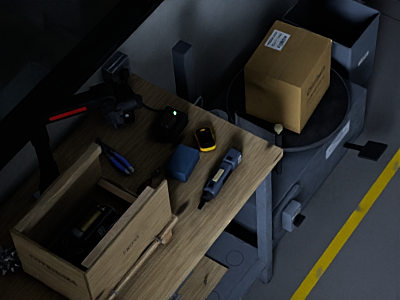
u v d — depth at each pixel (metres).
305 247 4.844
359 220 4.912
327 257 4.807
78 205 3.849
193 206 3.915
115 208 3.863
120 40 4.170
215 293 4.525
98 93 3.625
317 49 4.655
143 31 4.314
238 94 4.922
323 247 4.839
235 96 4.916
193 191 3.954
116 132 4.134
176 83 4.387
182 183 3.978
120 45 4.186
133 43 4.289
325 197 4.997
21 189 4.001
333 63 5.109
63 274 3.536
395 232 4.865
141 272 3.764
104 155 4.073
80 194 3.826
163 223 3.760
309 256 4.816
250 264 4.598
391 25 5.604
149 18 4.309
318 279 4.744
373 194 4.991
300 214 4.724
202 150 4.049
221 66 5.070
